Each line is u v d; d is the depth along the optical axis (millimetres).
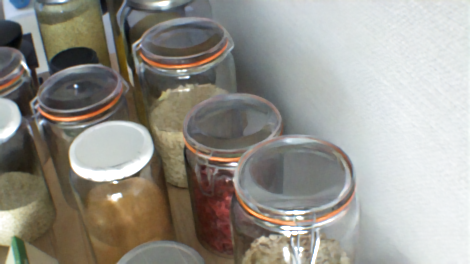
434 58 495
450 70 478
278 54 822
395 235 646
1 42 904
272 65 854
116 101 733
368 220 700
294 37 756
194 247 743
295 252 517
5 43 907
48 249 751
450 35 465
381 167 637
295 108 819
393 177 618
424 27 496
